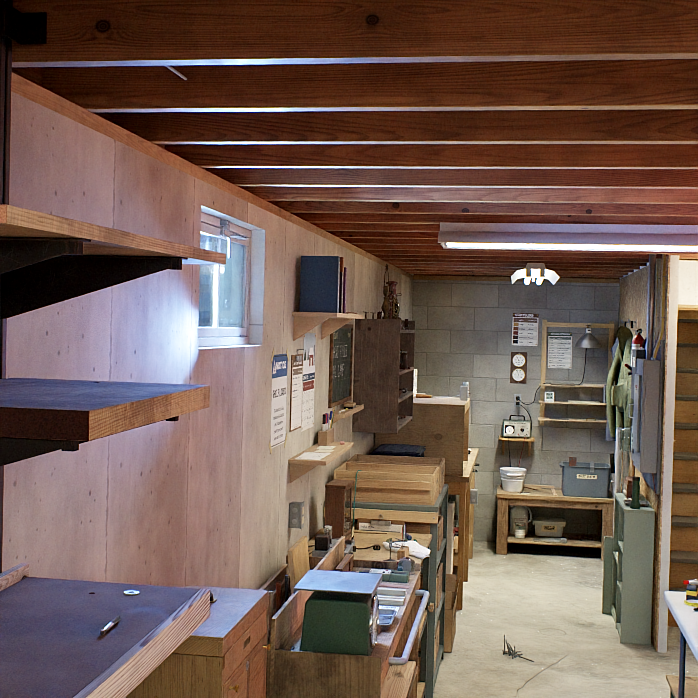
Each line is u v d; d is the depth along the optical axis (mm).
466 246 4658
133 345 2611
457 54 1768
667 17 1715
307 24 1807
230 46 1828
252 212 3728
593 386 8952
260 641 2887
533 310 9231
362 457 5985
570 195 3731
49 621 1669
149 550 2770
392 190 3828
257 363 3863
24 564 1932
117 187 2478
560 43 1742
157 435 2806
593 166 2925
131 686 1509
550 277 7993
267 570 4116
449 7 1769
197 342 3132
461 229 4554
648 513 6347
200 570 3229
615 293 9121
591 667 5911
